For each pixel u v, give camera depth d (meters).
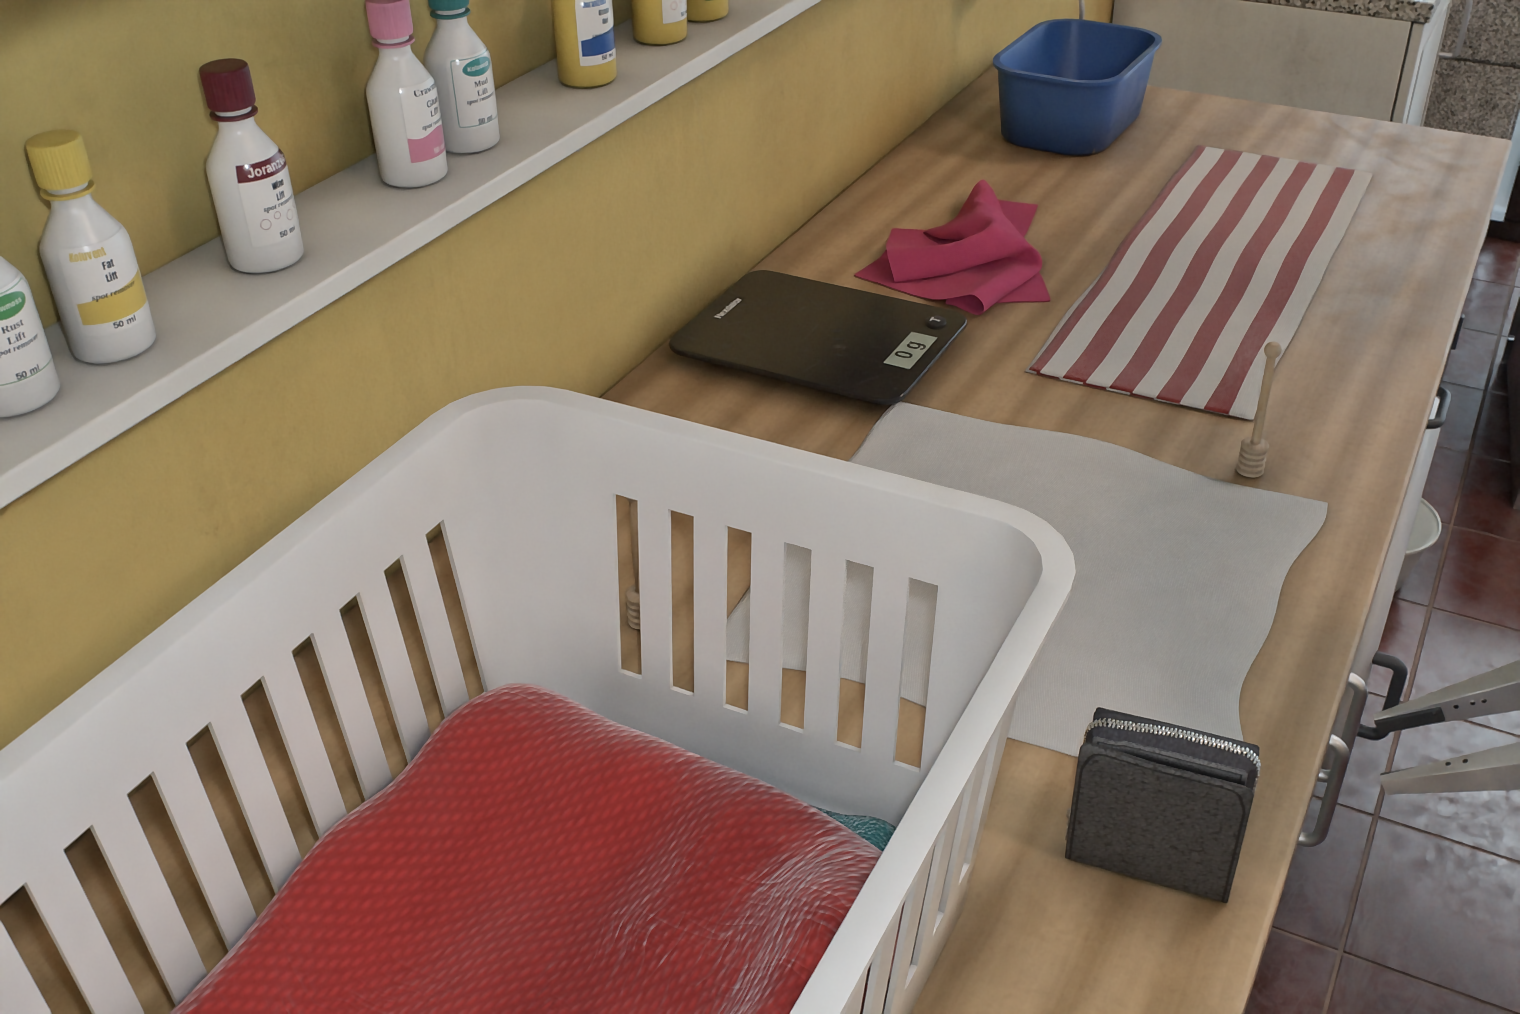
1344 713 1.542
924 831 0.554
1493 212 3.540
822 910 0.687
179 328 0.741
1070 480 1.130
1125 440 1.175
